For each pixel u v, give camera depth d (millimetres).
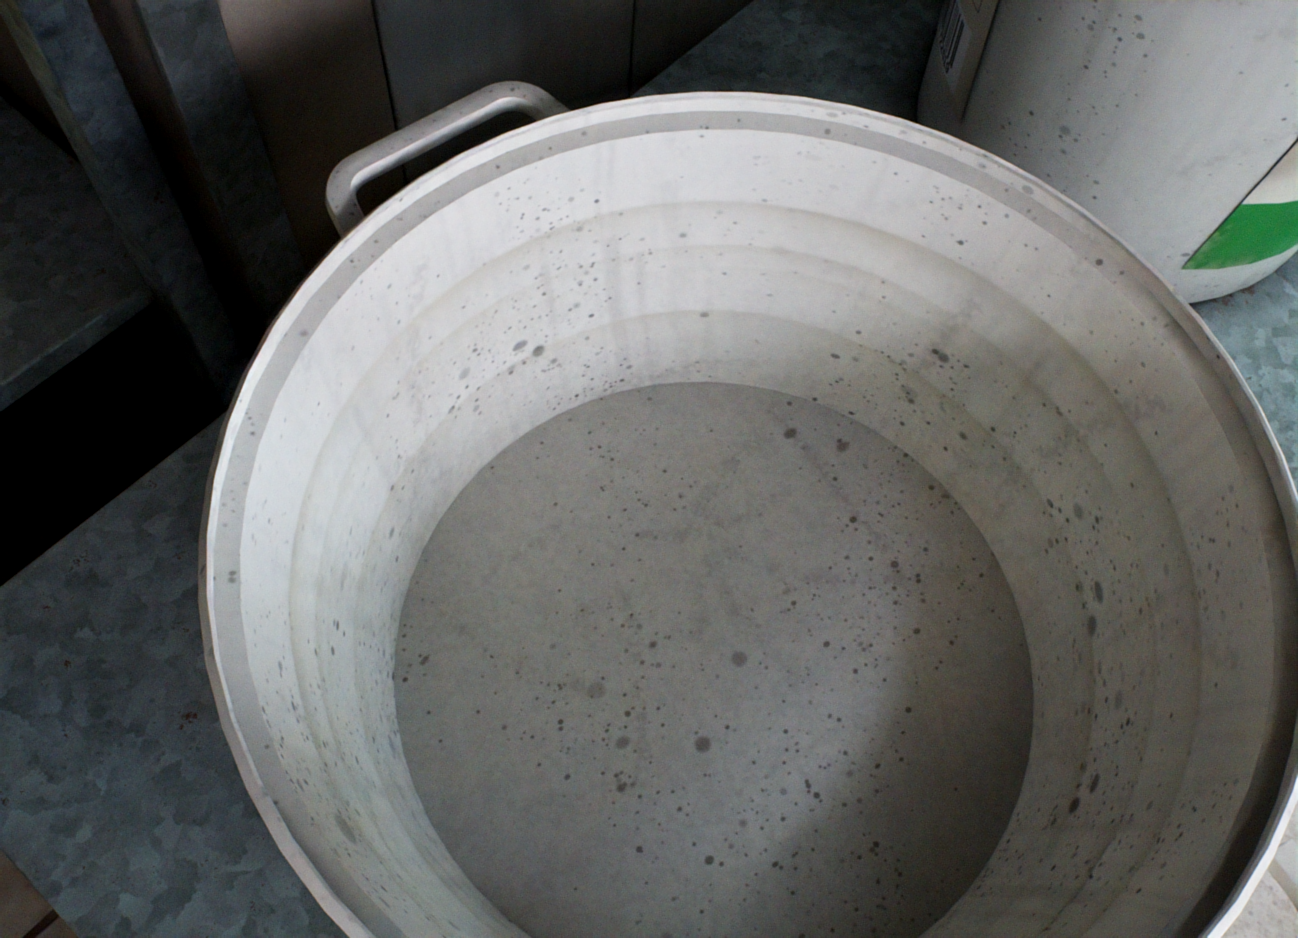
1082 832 447
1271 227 594
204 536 372
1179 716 429
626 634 540
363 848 376
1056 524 527
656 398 601
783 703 529
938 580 563
